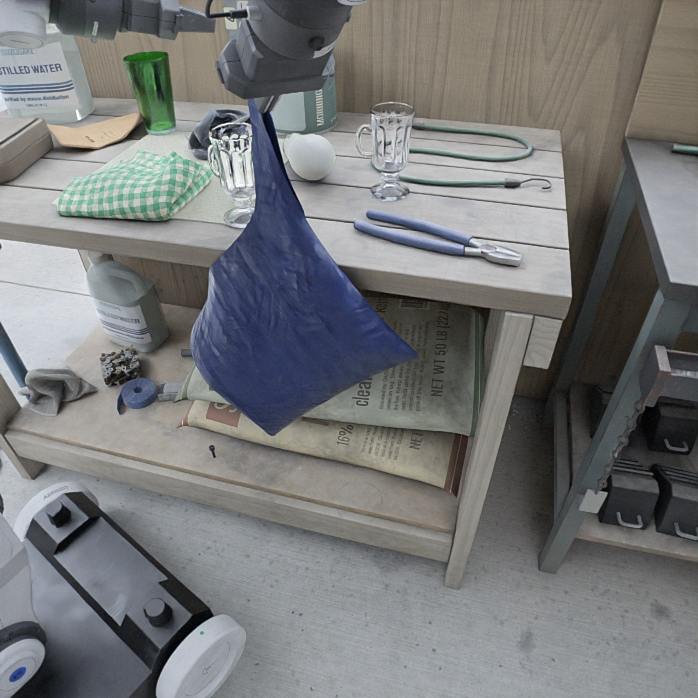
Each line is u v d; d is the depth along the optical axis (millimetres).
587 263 1339
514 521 1399
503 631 1195
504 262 738
